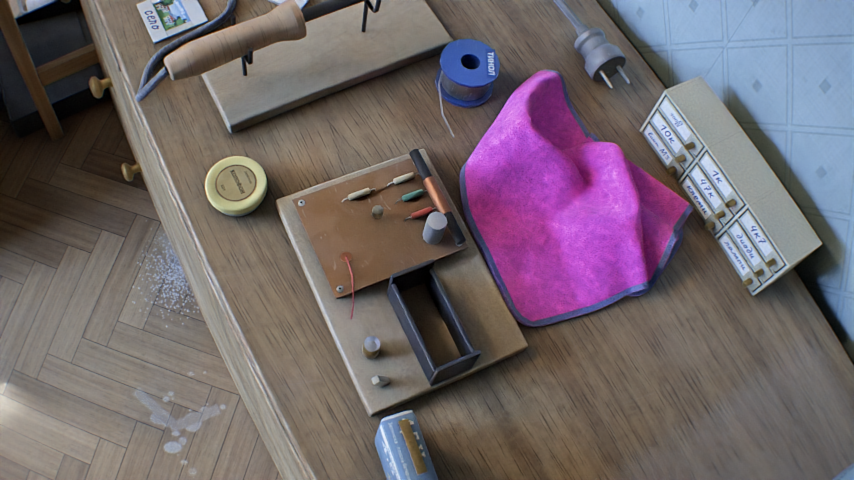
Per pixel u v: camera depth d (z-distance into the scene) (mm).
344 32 633
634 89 660
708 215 600
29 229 1339
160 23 629
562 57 664
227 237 557
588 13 692
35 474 1158
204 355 1285
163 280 1332
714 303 581
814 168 565
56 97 1424
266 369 520
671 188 620
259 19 560
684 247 598
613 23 691
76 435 1197
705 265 594
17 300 1279
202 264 572
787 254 538
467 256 562
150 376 1258
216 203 548
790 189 600
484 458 512
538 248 578
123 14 633
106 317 1290
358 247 545
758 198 556
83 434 1200
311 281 541
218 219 562
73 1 1520
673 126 597
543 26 677
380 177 570
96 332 1276
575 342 554
